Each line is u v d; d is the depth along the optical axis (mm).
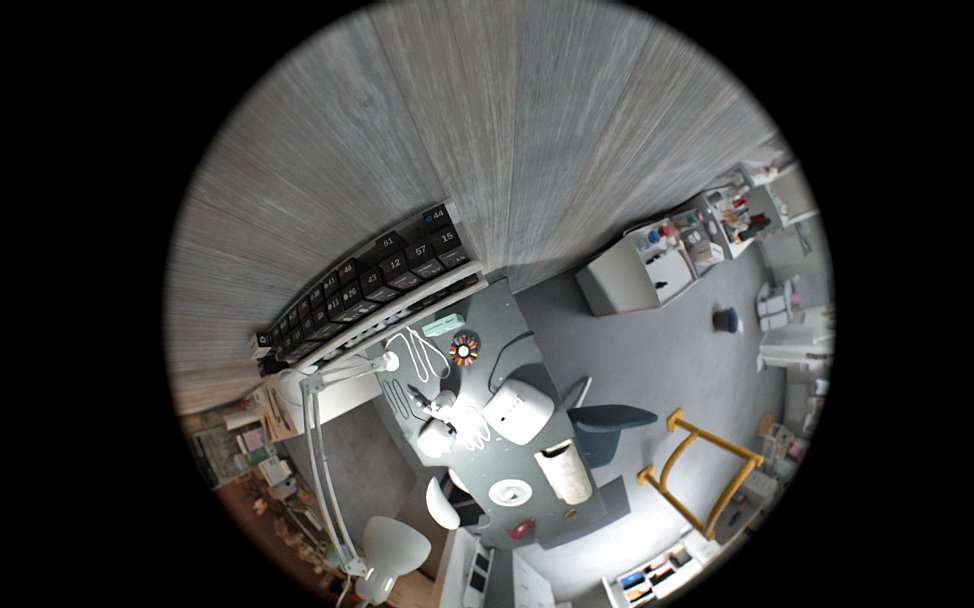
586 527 1369
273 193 94
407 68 69
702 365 1478
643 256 760
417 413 725
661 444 1433
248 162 51
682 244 699
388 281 247
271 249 144
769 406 1346
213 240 65
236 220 78
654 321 1524
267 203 97
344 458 890
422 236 320
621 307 1061
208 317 107
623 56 74
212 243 65
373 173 161
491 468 705
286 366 311
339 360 443
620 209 625
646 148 266
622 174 366
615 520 1361
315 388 328
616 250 884
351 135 104
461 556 1039
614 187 428
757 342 1456
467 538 1321
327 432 885
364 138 115
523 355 735
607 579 1213
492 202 333
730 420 1398
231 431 331
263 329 251
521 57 84
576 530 1369
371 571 147
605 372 1506
